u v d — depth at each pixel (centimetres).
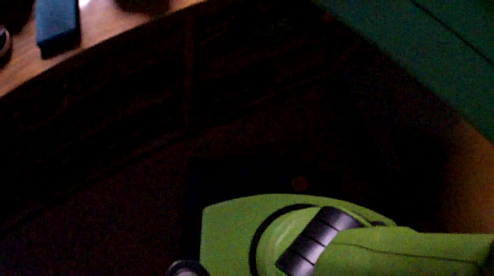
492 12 11.9
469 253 26.8
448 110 104.3
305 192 124.8
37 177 105.6
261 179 120.6
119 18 47.1
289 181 123.4
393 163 142.4
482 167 102.4
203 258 69.8
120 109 84.1
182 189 134.6
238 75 122.2
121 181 127.2
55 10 41.5
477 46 13.6
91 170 114.9
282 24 95.2
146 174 130.6
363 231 43.7
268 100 147.8
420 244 33.2
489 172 100.7
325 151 153.6
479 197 108.7
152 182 131.1
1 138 52.6
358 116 148.6
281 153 147.9
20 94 43.2
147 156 131.1
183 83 87.8
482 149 99.4
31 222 113.3
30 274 111.3
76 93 58.2
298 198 76.7
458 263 27.0
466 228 120.4
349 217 55.1
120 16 47.2
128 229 126.8
